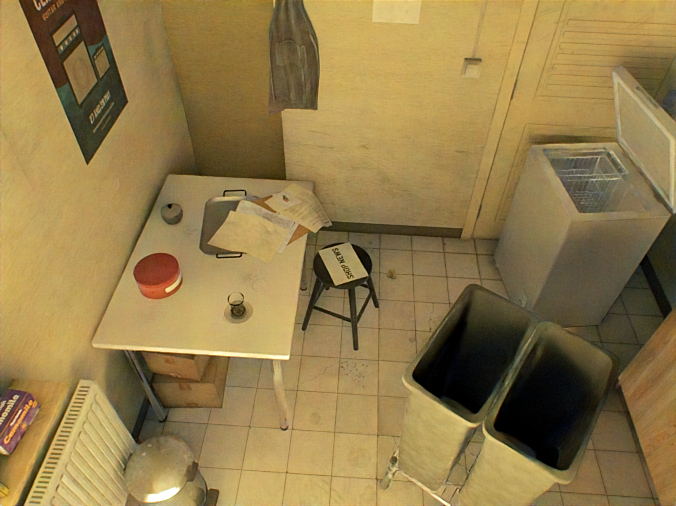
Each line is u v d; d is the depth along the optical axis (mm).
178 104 2677
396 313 2915
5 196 1403
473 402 2346
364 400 2552
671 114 2610
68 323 1752
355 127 2777
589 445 2416
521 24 2320
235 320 1951
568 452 1663
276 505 2214
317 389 2588
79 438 1671
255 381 2612
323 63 2526
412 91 2605
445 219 3218
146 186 2332
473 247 3277
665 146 2094
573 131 2715
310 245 3264
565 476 1457
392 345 2771
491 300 1913
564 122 2680
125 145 2101
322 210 2465
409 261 3186
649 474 2329
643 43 2362
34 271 1550
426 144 2828
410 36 2404
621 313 2942
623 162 2535
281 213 2367
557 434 2076
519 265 2827
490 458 1662
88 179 1829
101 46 1864
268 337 1917
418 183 3026
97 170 1888
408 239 3315
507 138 2771
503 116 2660
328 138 2839
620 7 2256
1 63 1358
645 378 2331
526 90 2565
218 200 2420
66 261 1719
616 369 1694
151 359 2278
